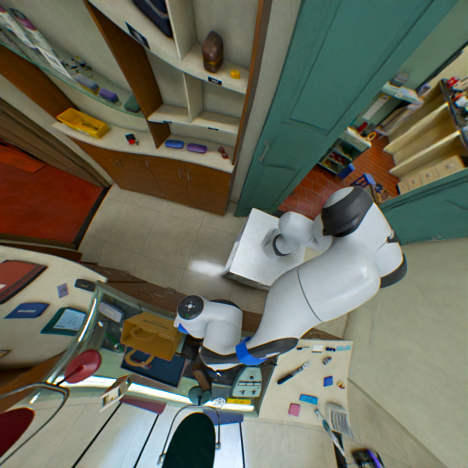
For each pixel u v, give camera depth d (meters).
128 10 0.415
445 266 0.957
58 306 0.624
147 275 1.461
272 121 0.588
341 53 0.378
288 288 0.205
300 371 0.657
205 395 0.536
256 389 0.547
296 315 0.186
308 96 0.455
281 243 0.649
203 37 0.467
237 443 1.143
